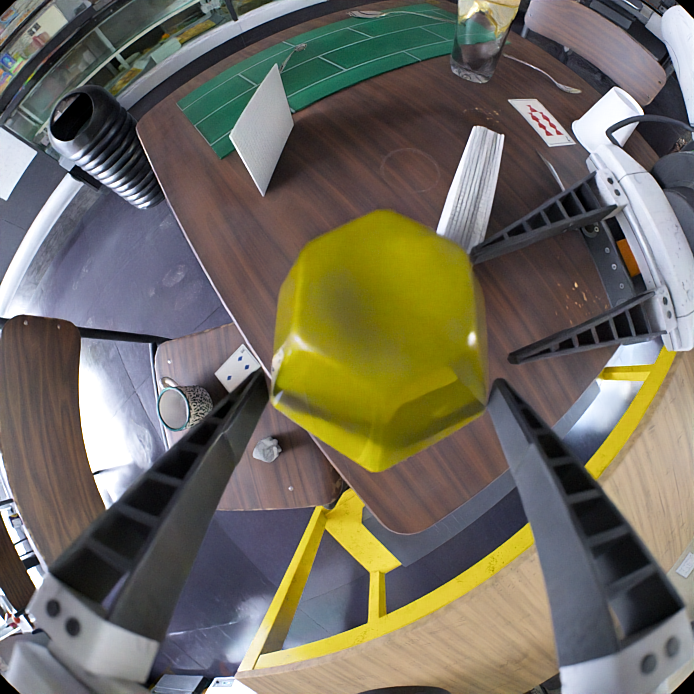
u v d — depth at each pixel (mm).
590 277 210
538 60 240
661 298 83
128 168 833
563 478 58
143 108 909
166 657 901
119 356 1081
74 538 251
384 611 569
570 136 224
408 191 235
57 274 1210
